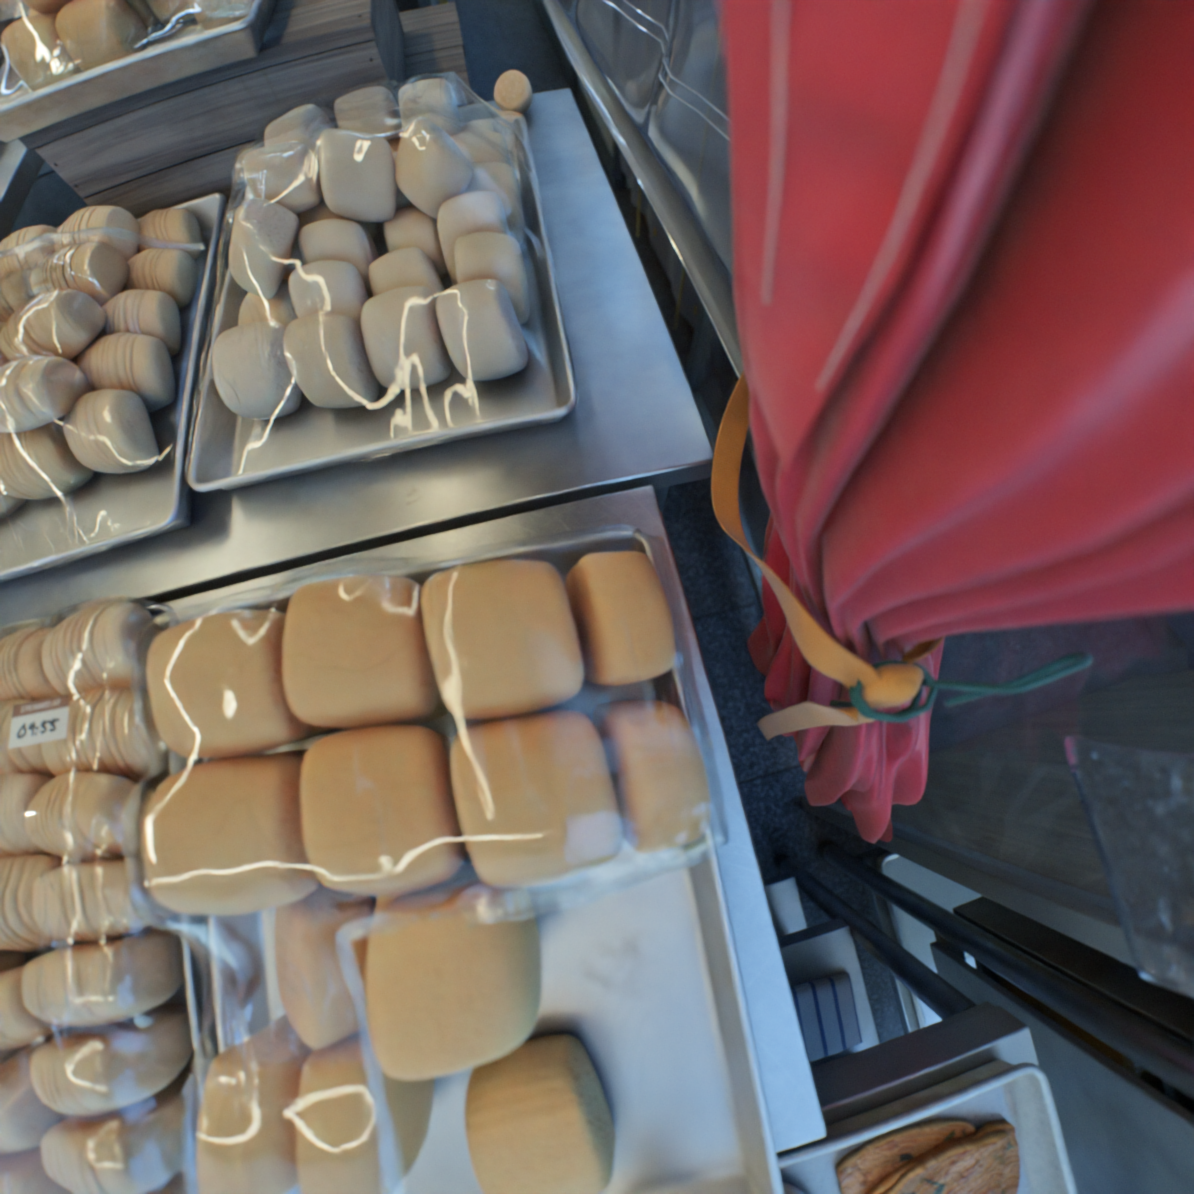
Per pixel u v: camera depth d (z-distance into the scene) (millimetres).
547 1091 259
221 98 470
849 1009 577
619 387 469
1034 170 101
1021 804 587
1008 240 113
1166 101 65
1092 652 1068
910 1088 332
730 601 1123
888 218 110
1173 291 73
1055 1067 368
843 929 619
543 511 432
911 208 104
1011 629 1090
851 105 98
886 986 878
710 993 317
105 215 447
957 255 108
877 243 116
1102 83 77
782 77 108
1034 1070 300
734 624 1108
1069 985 377
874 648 332
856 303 134
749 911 337
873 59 89
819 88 101
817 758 537
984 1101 323
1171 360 82
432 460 449
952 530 168
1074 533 122
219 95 466
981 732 1023
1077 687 1045
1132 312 81
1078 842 443
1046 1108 294
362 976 265
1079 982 385
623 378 472
